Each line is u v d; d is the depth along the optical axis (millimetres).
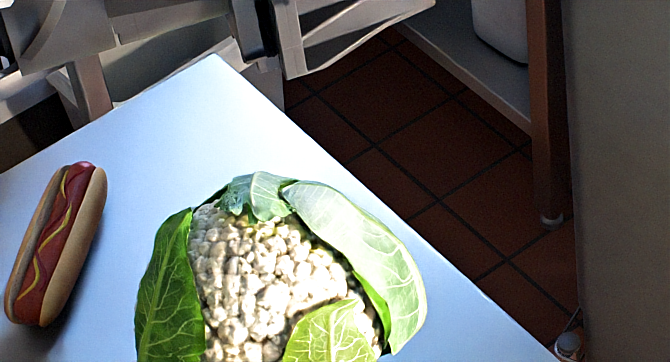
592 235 1816
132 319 1184
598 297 1891
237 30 801
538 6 2074
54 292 1172
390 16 837
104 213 1257
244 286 1029
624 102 1628
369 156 2516
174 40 2480
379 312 1057
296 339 1021
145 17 787
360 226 1072
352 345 1039
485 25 2333
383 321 1058
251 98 1325
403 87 2609
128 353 1163
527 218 2398
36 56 782
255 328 1025
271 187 1071
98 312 1191
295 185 1078
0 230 1256
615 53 1586
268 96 2388
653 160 1663
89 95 1469
